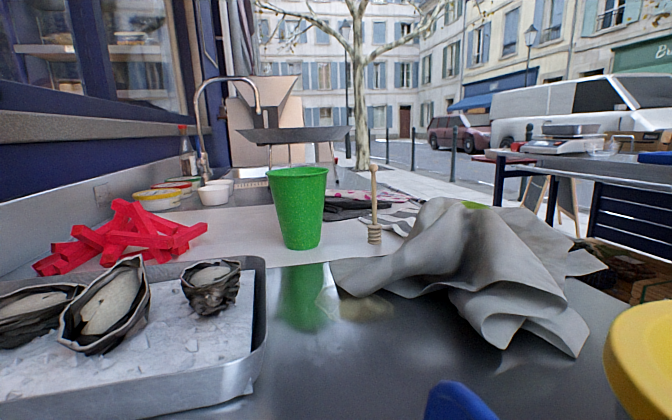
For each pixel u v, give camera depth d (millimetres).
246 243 482
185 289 235
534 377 210
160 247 390
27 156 490
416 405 193
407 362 228
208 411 194
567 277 342
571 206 2987
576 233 2962
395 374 217
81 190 577
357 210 641
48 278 307
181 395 184
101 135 683
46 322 229
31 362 204
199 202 790
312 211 426
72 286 276
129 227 438
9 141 442
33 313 219
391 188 944
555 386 202
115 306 223
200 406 193
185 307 263
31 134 483
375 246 450
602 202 2206
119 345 218
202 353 208
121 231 406
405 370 220
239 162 1814
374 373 219
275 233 524
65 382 190
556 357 227
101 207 638
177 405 187
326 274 371
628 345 127
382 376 216
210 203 743
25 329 217
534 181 3259
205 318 247
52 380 191
